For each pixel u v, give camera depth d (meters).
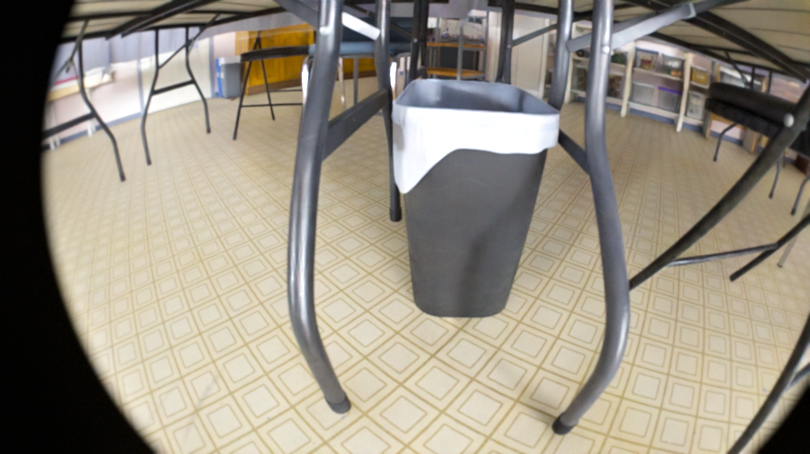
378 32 0.520
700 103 2.184
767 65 1.005
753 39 0.640
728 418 0.230
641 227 0.844
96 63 0.636
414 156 0.400
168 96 2.360
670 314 0.501
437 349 0.461
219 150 1.260
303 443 0.257
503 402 0.364
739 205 0.981
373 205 0.909
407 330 0.496
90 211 0.558
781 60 0.650
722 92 0.316
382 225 0.813
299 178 0.275
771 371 0.268
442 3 1.358
